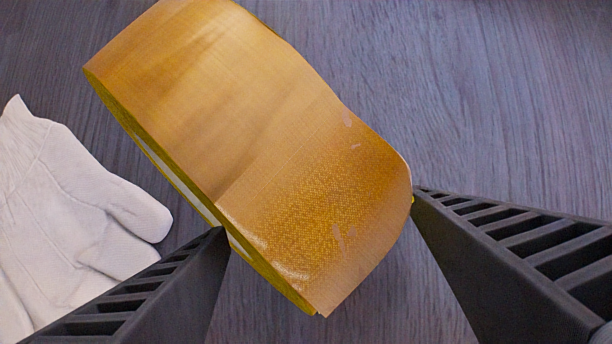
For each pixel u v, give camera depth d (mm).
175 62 96
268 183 95
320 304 103
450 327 210
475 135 233
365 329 219
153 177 266
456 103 240
